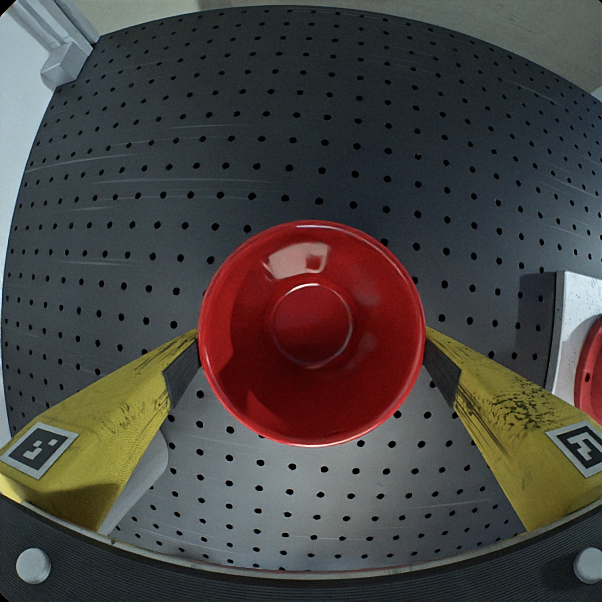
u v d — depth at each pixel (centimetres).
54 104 21.2
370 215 20.8
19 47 13.1
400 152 20.7
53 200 21.1
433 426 20.7
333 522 20.8
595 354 18.1
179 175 20.9
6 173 18.7
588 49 63.5
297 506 20.8
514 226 20.6
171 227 20.9
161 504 20.9
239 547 20.8
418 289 20.7
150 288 21.7
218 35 20.9
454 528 20.6
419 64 20.7
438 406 20.7
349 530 20.7
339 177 20.8
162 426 20.9
